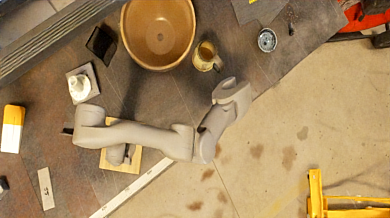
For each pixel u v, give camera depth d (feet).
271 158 6.674
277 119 6.804
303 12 4.052
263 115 6.796
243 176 6.581
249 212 6.484
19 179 3.531
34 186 3.531
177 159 2.270
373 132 6.906
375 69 7.120
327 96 6.953
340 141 6.827
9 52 2.271
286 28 4.005
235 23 3.968
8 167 3.542
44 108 3.661
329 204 6.617
